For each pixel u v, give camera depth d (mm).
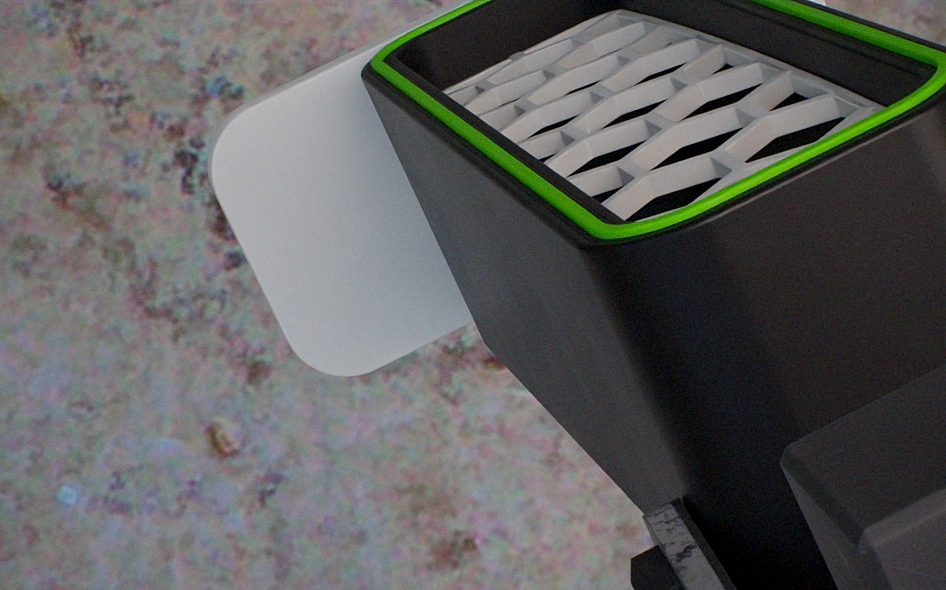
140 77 976
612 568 939
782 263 423
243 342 957
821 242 423
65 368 956
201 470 948
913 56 449
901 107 425
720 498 438
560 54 624
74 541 945
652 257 422
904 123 422
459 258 606
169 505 946
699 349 426
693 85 526
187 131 972
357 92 642
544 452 948
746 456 432
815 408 429
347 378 954
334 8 980
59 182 969
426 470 947
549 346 527
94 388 955
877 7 976
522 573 940
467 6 638
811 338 426
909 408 315
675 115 522
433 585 939
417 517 944
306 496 946
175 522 945
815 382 428
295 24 979
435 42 634
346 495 946
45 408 954
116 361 956
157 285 961
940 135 424
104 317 960
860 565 297
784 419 429
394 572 940
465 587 939
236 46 978
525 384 600
